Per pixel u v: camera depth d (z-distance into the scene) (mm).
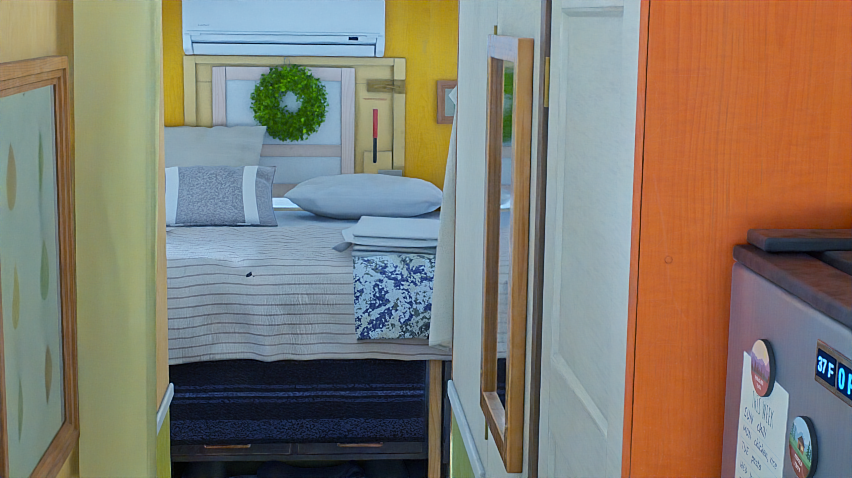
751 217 1284
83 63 1775
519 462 2028
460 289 2952
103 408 1856
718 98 1262
